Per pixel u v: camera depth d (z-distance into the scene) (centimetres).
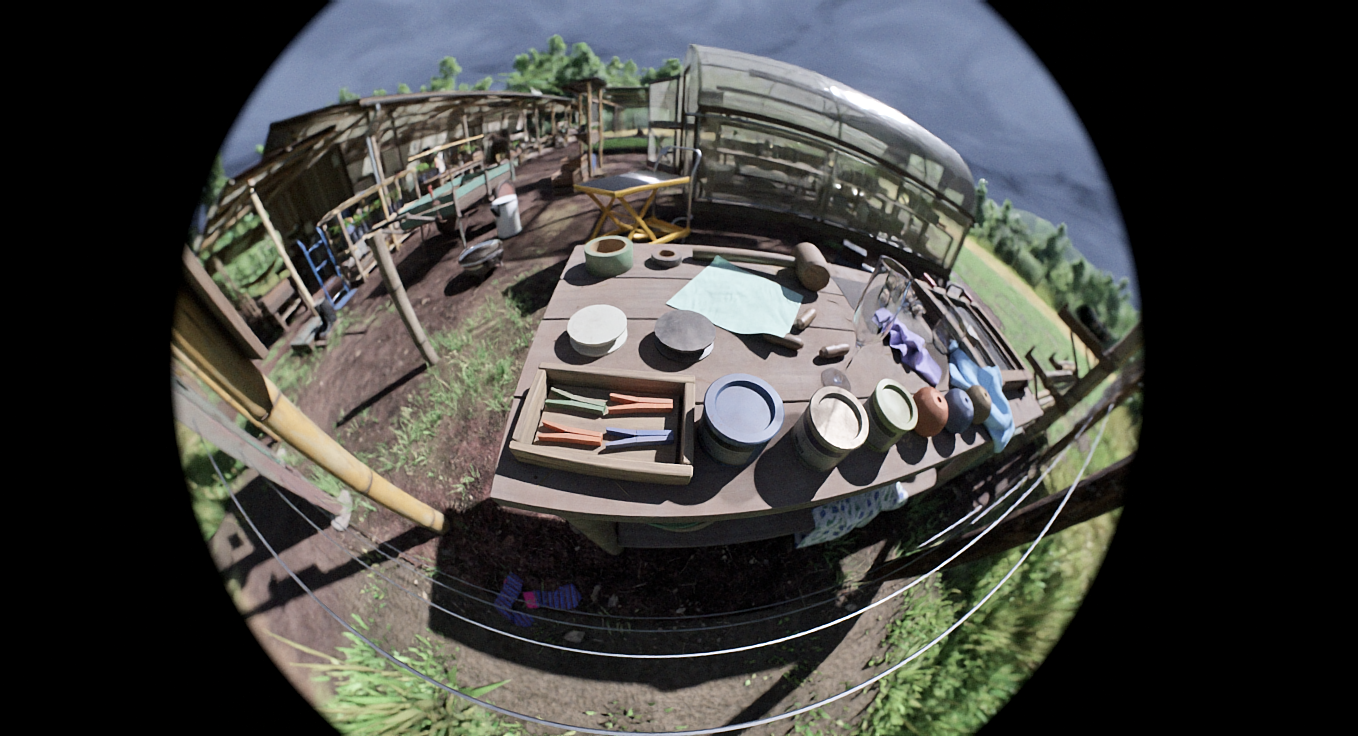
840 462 30.5
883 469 30.2
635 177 186.7
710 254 61.0
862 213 286.2
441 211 198.0
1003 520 26.8
